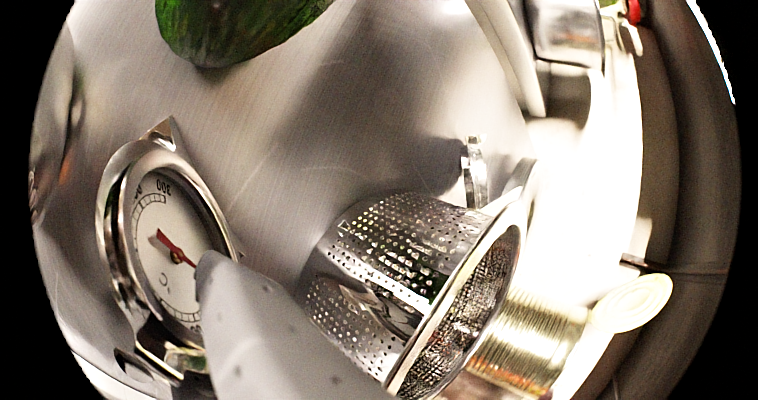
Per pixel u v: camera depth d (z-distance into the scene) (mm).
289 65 87
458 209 115
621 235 301
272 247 99
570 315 224
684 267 110
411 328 71
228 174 80
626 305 168
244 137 82
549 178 434
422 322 61
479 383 291
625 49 324
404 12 121
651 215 257
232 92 74
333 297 93
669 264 178
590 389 206
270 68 82
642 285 173
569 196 397
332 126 108
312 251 112
